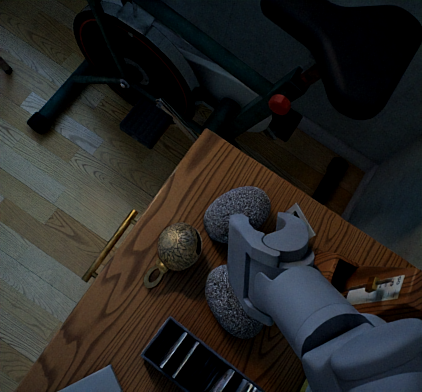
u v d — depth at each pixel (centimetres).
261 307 46.0
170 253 57.1
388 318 47.3
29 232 138.5
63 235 139.7
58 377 56.2
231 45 145.4
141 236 62.5
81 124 150.4
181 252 56.9
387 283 48.5
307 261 45.5
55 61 155.4
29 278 134.8
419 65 109.7
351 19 74.2
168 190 64.8
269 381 59.5
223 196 61.5
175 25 97.3
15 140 145.9
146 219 63.2
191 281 61.7
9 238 137.2
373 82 71.3
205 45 97.6
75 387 55.0
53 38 157.7
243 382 55.2
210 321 60.6
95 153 148.3
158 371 58.0
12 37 155.8
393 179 127.9
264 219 61.8
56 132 148.5
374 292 50.5
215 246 63.5
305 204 67.1
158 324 59.6
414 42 74.9
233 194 61.4
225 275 58.2
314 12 73.6
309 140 160.2
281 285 42.4
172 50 109.9
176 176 65.6
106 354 57.7
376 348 26.2
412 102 121.0
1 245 136.3
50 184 143.5
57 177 144.4
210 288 58.1
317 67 76.5
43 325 131.8
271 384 59.4
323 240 65.9
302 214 61.2
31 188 142.3
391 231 104.5
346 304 38.5
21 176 142.9
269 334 61.2
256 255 45.2
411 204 103.2
